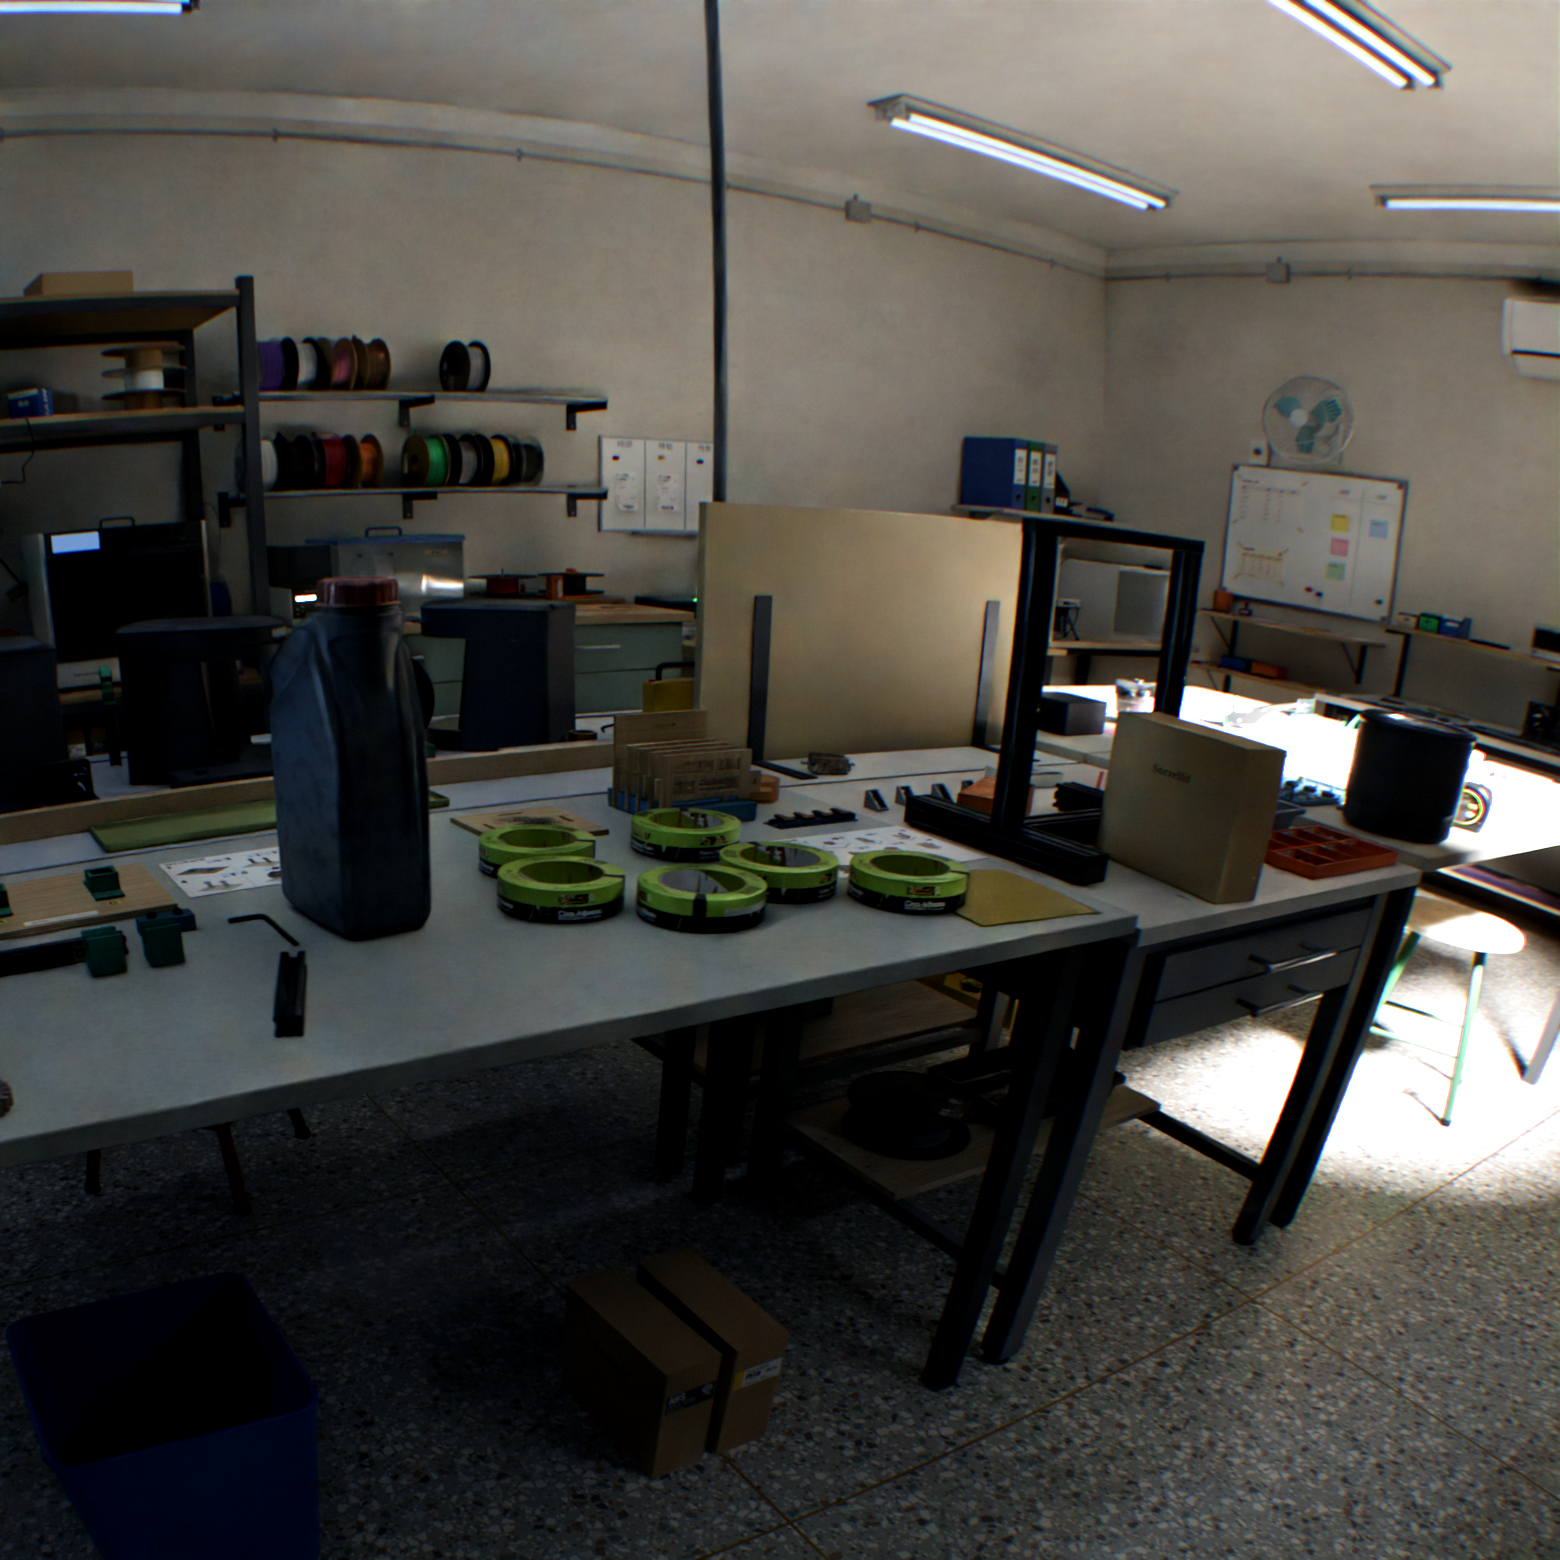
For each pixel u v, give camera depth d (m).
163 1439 1.424
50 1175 2.105
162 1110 0.820
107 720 1.809
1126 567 4.120
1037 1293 1.524
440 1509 1.398
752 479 3.828
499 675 1.763
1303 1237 1.815
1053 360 4.010
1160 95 2.023
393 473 3.369
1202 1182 1.989
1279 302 3.283
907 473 4.045
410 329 3.137
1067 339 3.980
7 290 2.653
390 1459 1.478
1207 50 1.676
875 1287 1.770
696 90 2.504
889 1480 1.407
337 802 1.021
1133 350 3.951
